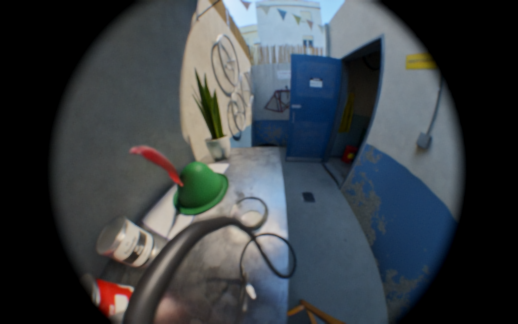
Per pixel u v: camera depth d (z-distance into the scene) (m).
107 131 0.125
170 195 0.331
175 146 0.416
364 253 0.553
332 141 1.704
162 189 0.352
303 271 0.595
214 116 0.447
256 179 0.390
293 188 1.443
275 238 0.202
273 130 2.691
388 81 0.336
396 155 0.446
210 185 0.289
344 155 1.924
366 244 0.612
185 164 0.490
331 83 1.088
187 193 0.253
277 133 2.727
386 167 0.556
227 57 0.692
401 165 0.401
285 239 0.193
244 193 0.330
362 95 1.207
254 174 0.420
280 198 0.301
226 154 0.556
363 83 1.062
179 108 0.401
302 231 0.901
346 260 0.570
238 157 0.576
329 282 0.469
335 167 1.824
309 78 1.135
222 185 0.357
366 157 0.810
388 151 0.527
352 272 0.466
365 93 1.160
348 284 0.399
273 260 0.163
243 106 1.295
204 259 0.163
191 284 0.116
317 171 1.757
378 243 0.494
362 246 0.614
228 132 1.013
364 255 0.538
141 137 0.247
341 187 1.266
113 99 0.114
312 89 1.227
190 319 0.059
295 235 0.877
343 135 1.809
